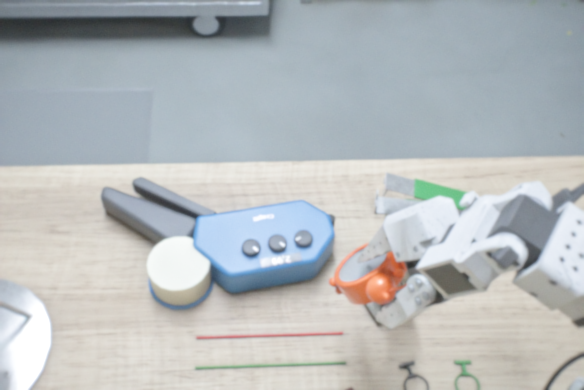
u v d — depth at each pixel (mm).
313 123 2030
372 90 2117
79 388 632
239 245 680
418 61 2198
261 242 683
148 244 725
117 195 719
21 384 627
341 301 692
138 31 2244
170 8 2050
